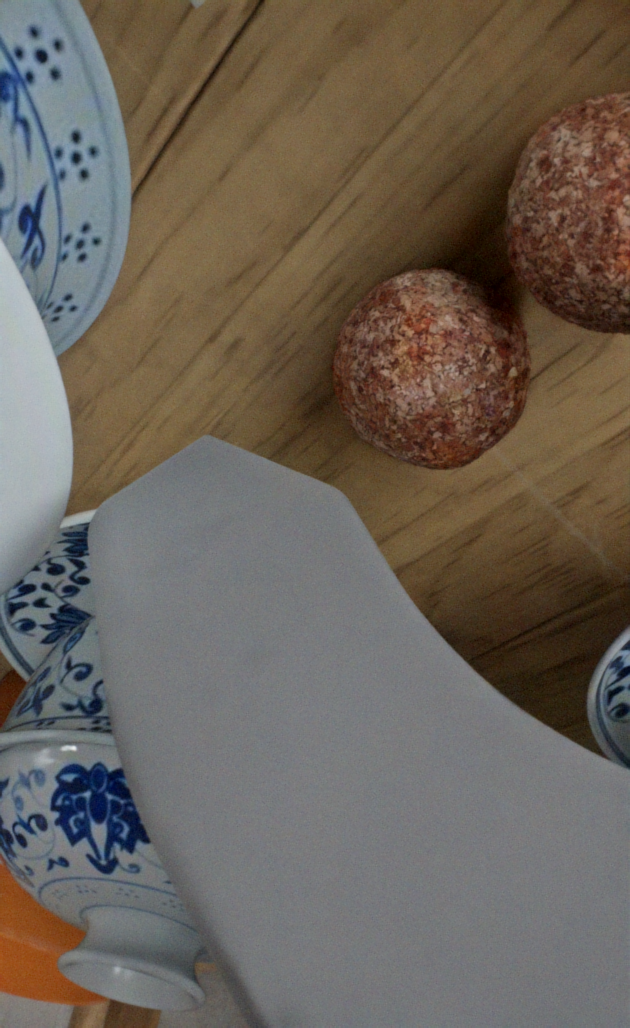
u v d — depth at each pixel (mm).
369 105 145
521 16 131
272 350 184
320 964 54
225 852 60
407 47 137
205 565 86
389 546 222
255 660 73
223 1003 2738
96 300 146
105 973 195
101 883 180
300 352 183
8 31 112
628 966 51
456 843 57
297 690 69
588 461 191
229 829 62
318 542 83
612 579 216
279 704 69
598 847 56
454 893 55
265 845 60
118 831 174
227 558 86
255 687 71
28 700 194
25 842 184
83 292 144
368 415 154
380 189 155
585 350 171
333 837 59
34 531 112
